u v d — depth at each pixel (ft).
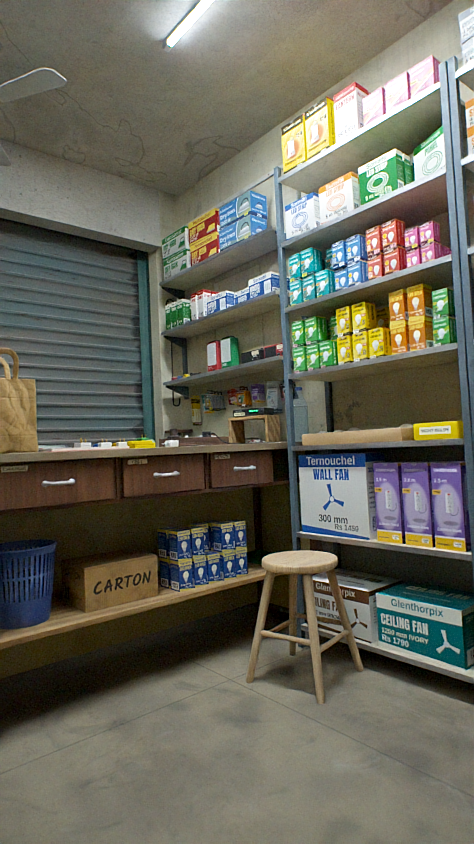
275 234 8.688
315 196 7.496
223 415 10.509
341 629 7.116
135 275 11.692
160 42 7.295
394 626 6.494
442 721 5.426
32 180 9.635
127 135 9.393
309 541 8.648
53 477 5.754
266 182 9.529
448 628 5.969
